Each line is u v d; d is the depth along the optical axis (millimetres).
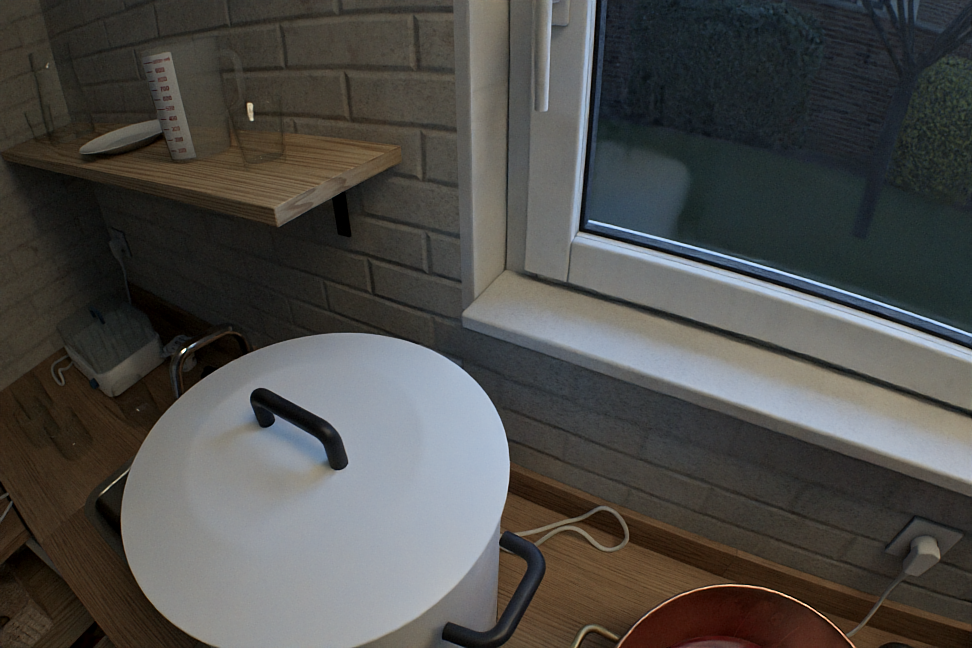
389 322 805
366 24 530
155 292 1276
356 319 846
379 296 783
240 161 590
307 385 480
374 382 485
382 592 329
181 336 1131
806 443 539
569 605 704
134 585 697
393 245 707
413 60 531
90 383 1020
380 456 412
